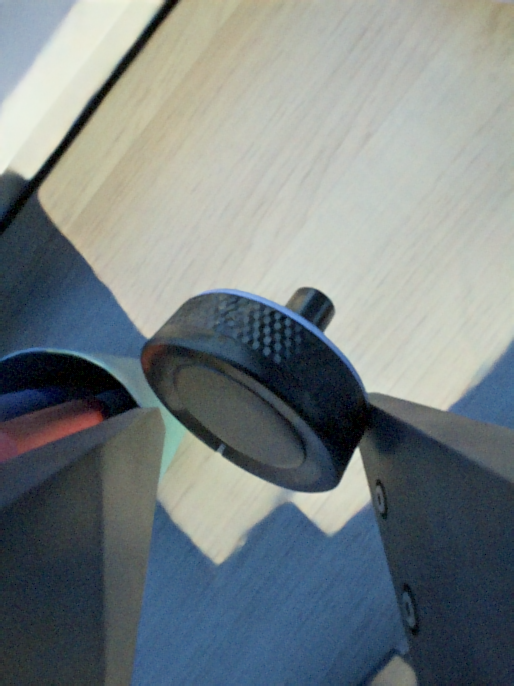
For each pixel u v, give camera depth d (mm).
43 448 74
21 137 195
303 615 242
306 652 241
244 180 246
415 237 241
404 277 241
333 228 243
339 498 241
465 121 240
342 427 86
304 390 81
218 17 248
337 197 243
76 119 256
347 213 243
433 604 66
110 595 73
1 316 252
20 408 138
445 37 241
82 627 61
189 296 247
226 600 244
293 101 245
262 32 246
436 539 63
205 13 248
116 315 249
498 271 238
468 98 240
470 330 239
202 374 94
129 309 249
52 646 53
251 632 243
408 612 77
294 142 245
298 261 244
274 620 243
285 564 243
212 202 247
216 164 247
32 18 179
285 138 245
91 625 64
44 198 252
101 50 237
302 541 242
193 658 245
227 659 244
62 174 251
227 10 247
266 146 246
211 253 246
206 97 248
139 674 246
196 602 245
